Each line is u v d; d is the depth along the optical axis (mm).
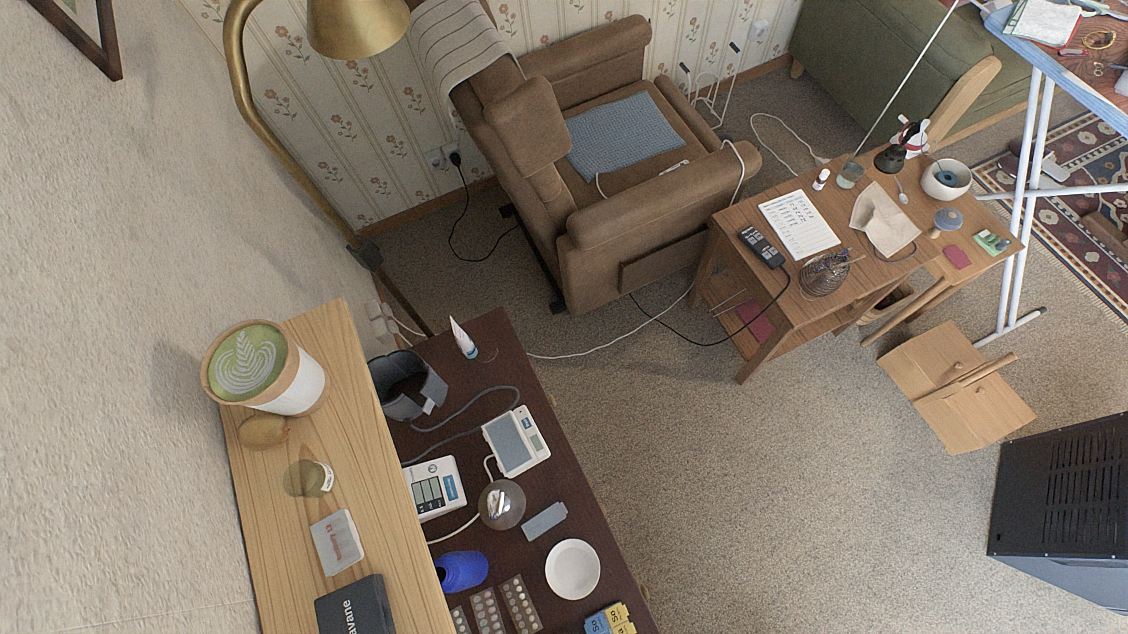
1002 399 1666
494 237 2229
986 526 1672
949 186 1498
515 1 1664
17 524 382
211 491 601
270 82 1532
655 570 1667
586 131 1834
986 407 1658
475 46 1153
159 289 681
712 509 1734
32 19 679
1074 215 2124
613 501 1761
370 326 1700
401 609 573
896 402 1851
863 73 2093
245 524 619
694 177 1510
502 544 983
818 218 1476
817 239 1448
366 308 1739
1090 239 2075
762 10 2193
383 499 623
